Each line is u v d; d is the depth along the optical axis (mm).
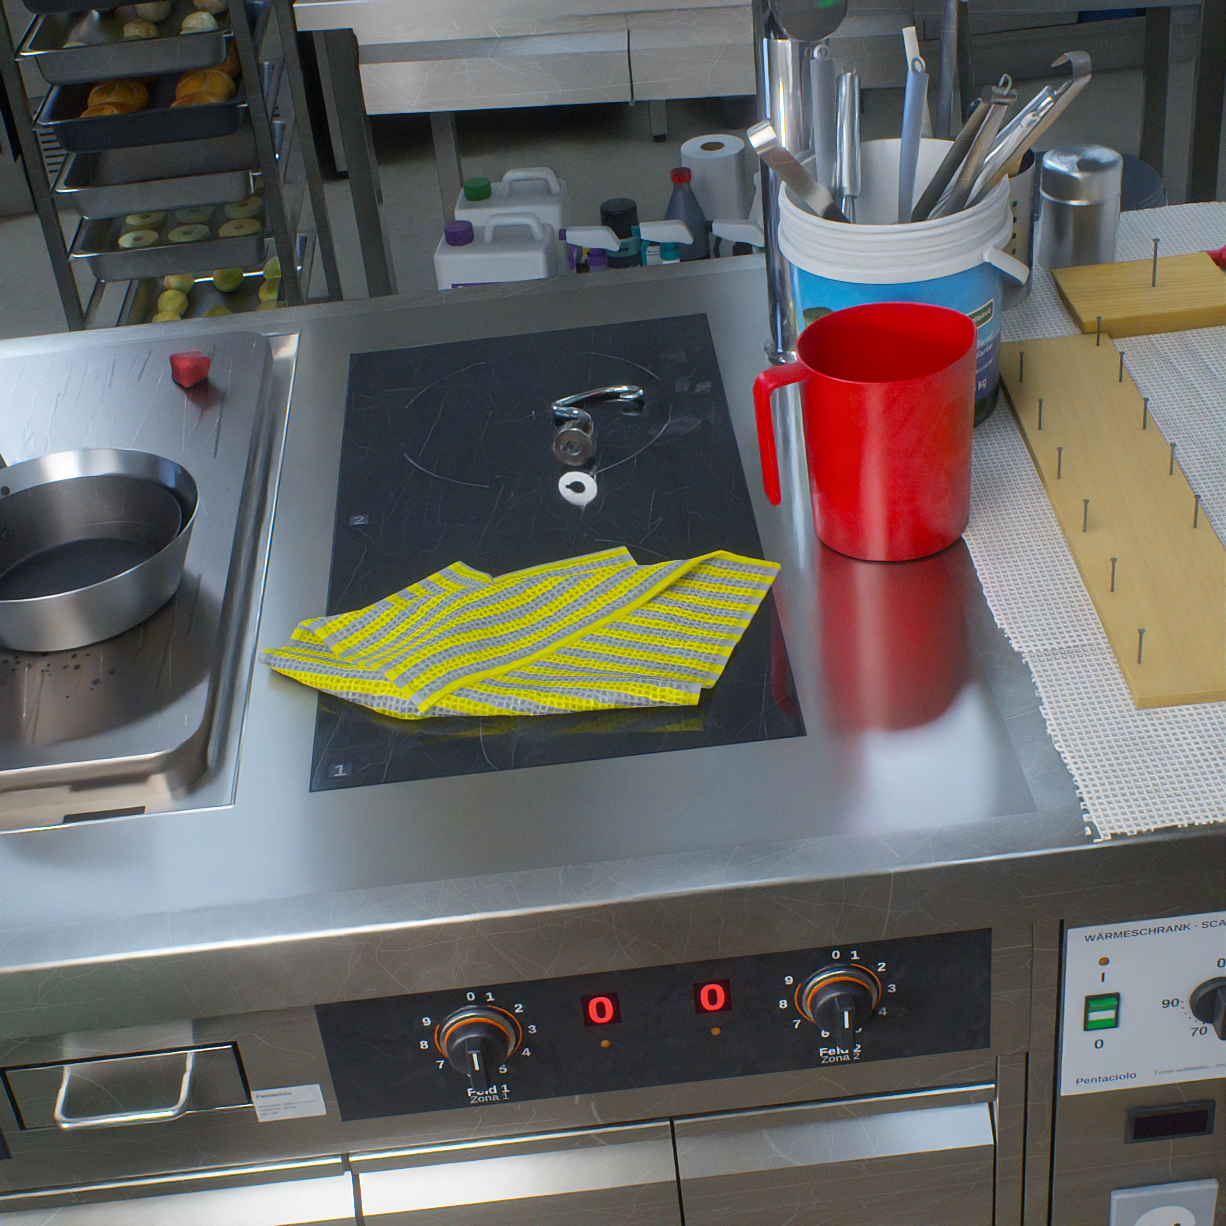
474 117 5114
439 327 2063
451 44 3083
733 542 1673
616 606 1594
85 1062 1438
